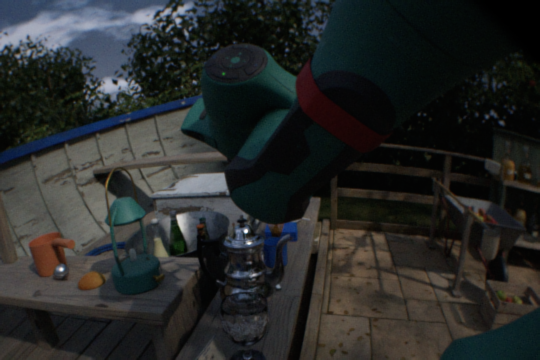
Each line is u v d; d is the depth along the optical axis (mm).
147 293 815
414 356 1907
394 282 2694
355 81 173
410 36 131
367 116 187
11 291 915
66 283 914
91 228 2245
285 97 327
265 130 342
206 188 1622
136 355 1089
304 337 2040
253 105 347
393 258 3087
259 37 12729
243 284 828
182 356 801
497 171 2497
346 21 153
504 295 1918
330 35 170
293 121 227
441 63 137
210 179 1812
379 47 150
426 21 114
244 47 312
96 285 865
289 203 335
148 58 12867
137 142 2625
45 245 920
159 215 1697
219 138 435
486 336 246
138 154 2648
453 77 147
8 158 1590
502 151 2609
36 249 918
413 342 2026
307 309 2479
